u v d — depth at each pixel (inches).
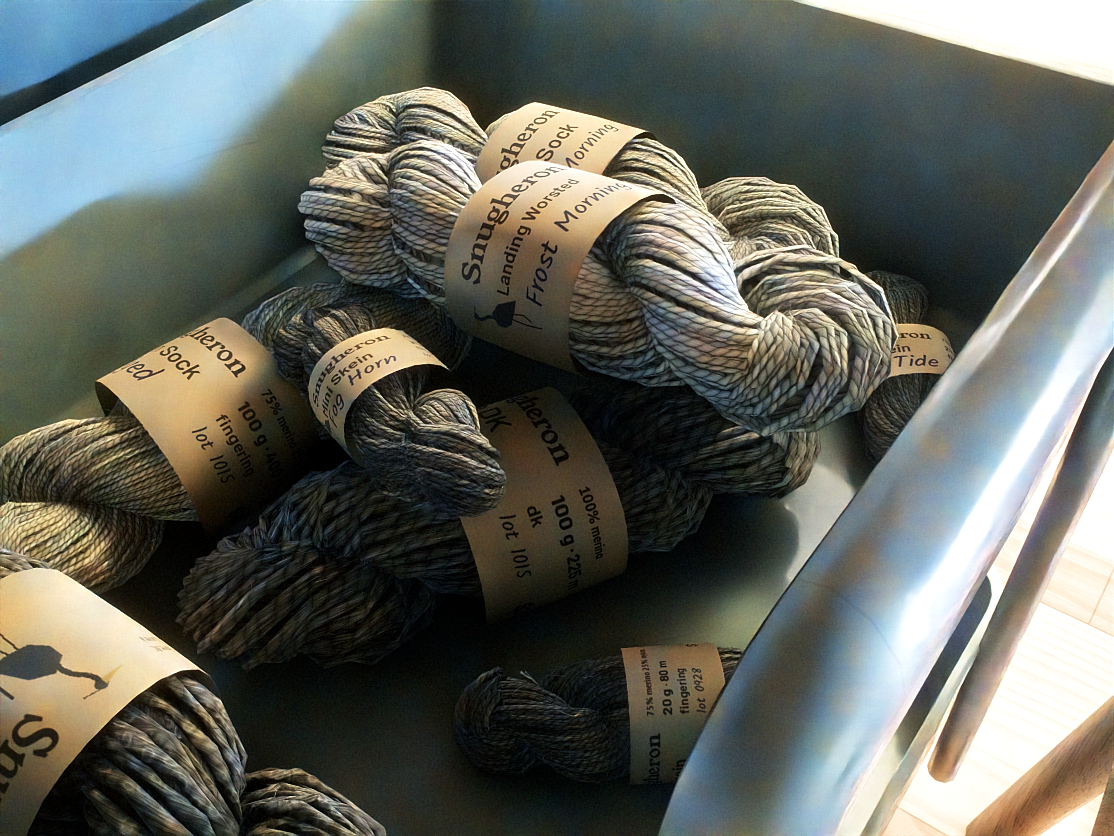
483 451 12.48
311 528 13.70
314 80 19.07
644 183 16.08
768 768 4.05
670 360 12.97
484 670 14.25
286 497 14.34
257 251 19.66
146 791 10.01
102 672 10.35
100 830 9.95
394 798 13.06
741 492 14.76
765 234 15.81
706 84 18.96
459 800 13.02
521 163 14.88
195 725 11.10
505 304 13.88
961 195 17.27
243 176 18.67
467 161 15.64
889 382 16.14
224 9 18.49
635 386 14.89
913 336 16.53
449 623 14.78
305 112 19.21
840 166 18.30
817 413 12.46
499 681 12.59
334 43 19.09
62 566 13.85
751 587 15.04
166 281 18.26
